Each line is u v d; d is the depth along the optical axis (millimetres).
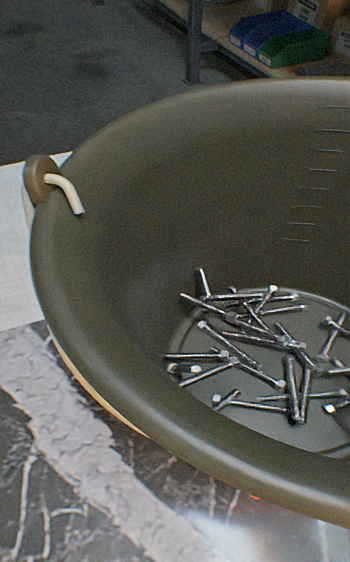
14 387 382
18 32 2607
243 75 2248
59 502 321
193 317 428
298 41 1867
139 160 255
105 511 317
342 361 392
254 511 317
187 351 399
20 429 357
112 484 329
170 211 307
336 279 419
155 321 351
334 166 325
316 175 333
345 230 371
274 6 2067
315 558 298
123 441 351
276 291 420
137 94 2109
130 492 326
